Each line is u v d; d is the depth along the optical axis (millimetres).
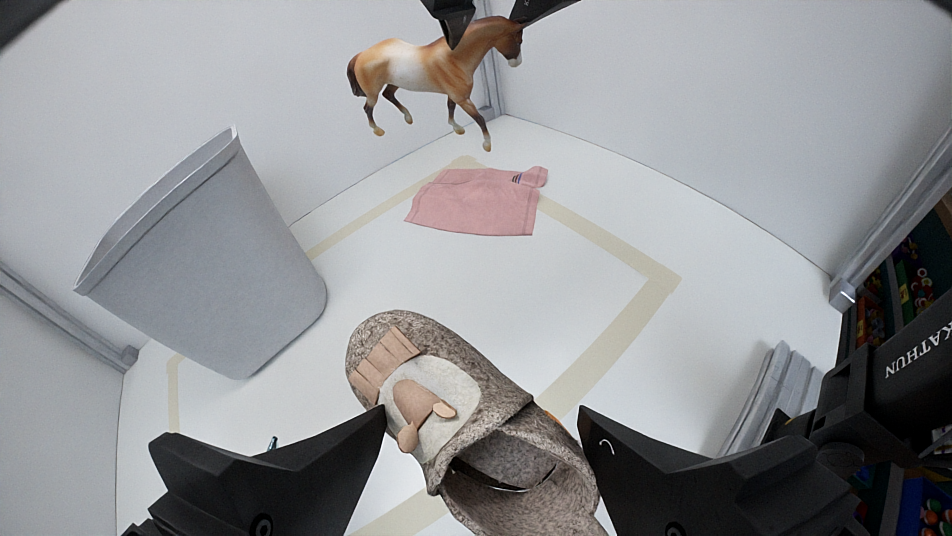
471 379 113
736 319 322
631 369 320
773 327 295
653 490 56
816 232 309
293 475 54
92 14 147
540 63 626
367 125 653
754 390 246
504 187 541
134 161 330
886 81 118
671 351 321
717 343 310
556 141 691
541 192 565
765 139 326
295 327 409
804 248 342
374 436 96
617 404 297
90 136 240
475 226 527
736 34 266
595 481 84
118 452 282
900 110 117
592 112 607
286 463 58
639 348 335
